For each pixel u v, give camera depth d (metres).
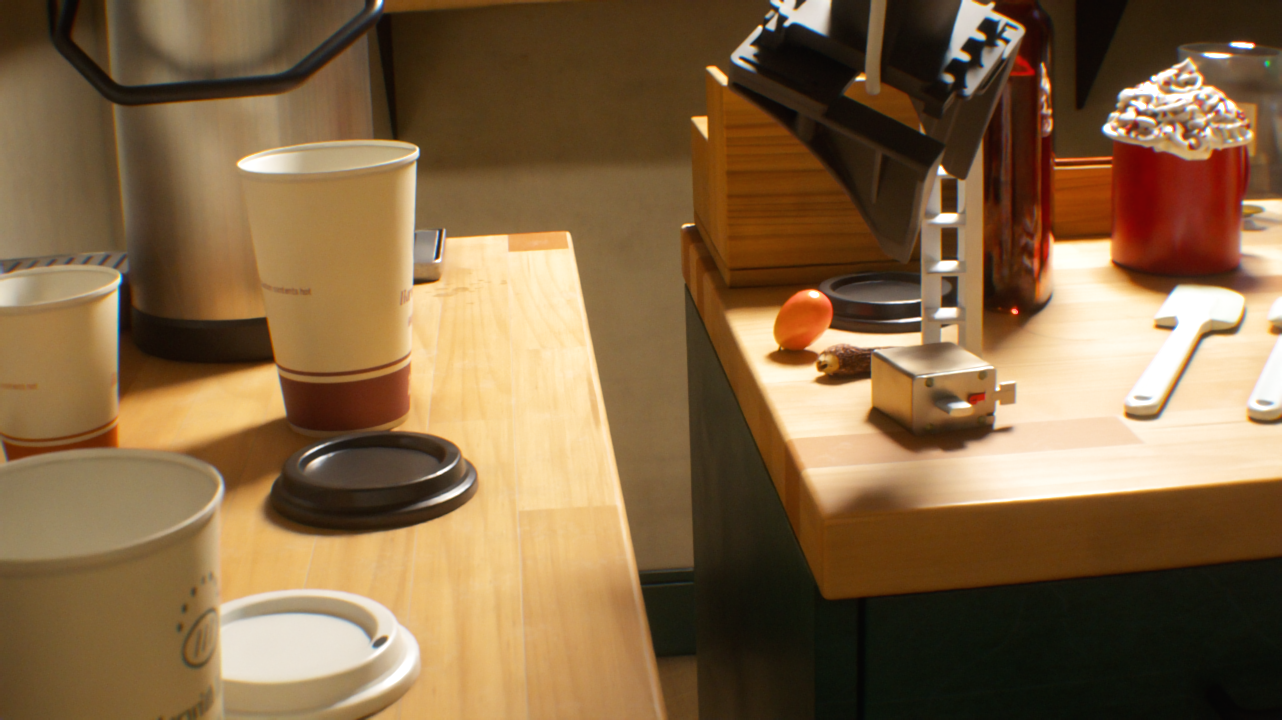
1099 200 1.235
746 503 1.015
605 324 2.585
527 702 0.597
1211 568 0.792
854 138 0.776
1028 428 0.847
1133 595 0.792
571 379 0.955
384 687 0.597
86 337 0.805
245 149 0.978
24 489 0.513
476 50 2.458
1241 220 1.129
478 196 2.517
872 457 0.818
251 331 1.005
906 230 0.820
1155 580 0.791
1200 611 0.798
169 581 0.459
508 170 2.510
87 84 2.349
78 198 2.282
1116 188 1.138
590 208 2.535
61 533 0.520
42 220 2.091
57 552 0.520
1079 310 1.050
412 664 0.614
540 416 0.897
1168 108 1.093
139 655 0.458
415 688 0.610
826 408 0.890
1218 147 1.084
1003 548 0.762
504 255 1.247
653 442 2.641
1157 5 2.512
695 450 1.308
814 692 0.797
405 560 0.722
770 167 1.109
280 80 0.928
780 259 1.126
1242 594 0.797
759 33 0.800
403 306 0.874
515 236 1.305
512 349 1.016
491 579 0.700
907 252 0.830
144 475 0.519
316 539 0.747
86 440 0.821
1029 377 0.926
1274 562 0.794
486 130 2.492
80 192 2.294
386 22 2.337
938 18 0.768
